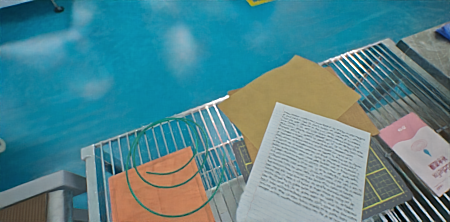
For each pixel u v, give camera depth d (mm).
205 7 1983
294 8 1932
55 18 1968
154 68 1603
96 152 469
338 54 1617
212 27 1830
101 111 1416
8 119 1406
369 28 1759
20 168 1229
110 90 1506
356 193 396
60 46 1765
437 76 577
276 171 418
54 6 2070
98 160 465
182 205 397
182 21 1886
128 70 1600
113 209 398
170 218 386
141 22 1897
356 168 420
